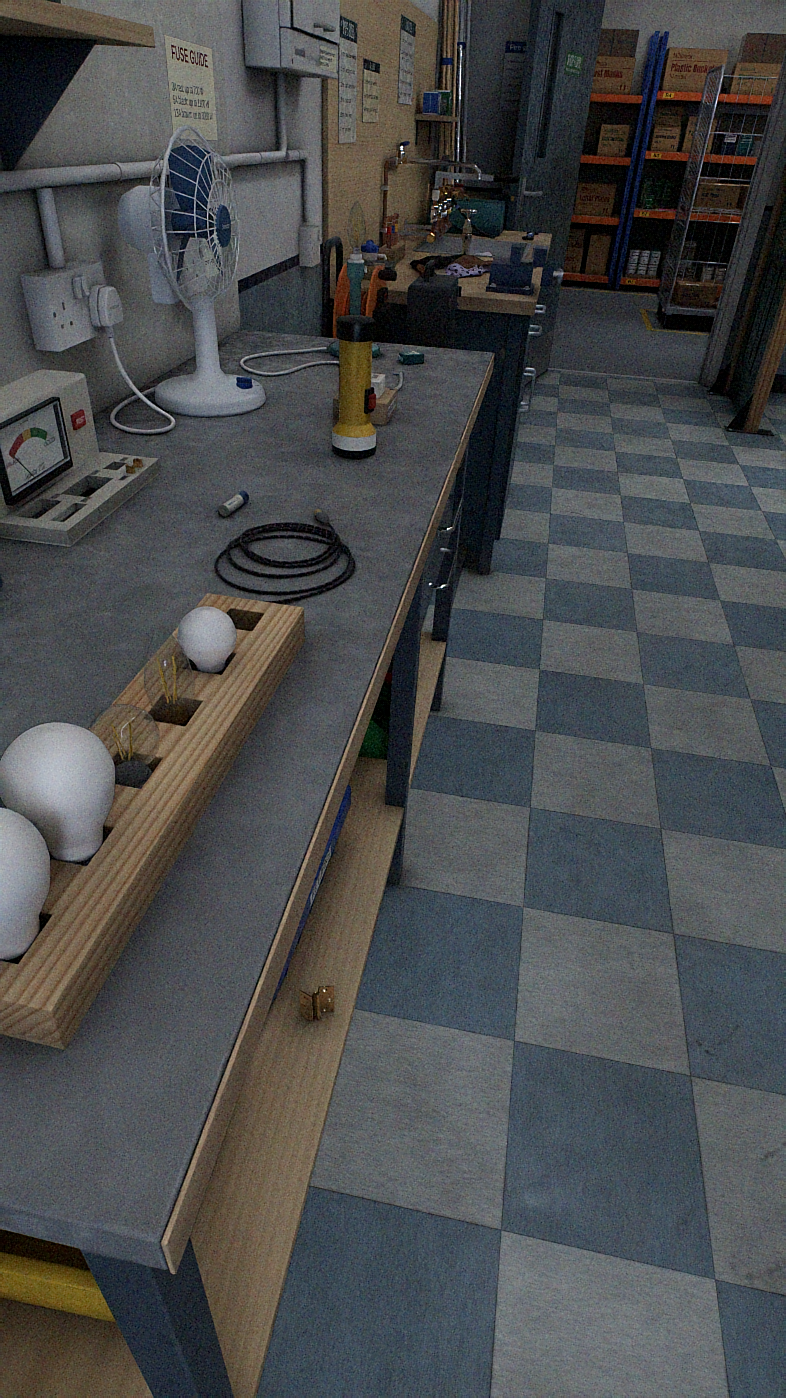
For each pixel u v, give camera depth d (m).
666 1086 1.320
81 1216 0.332
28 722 0.594
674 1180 1.201
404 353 1.520
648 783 1.935
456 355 1.600
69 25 0.737
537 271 2.733
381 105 2.624
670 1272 1.104
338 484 1.008
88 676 0.645
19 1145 0.353
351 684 0.653
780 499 3.514
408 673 1.325
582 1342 1.036
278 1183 0.969
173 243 1.141
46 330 1.007
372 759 1.620
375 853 1.413
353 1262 1.097
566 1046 1.370
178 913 0.459
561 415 4.402
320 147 2.118
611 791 1.905
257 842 0.506
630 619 2.585
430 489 1.008
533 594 2.694
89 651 0.675
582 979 1.479
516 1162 1.212
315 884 1.206
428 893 1.628
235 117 1.566
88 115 1.063
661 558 2.969
